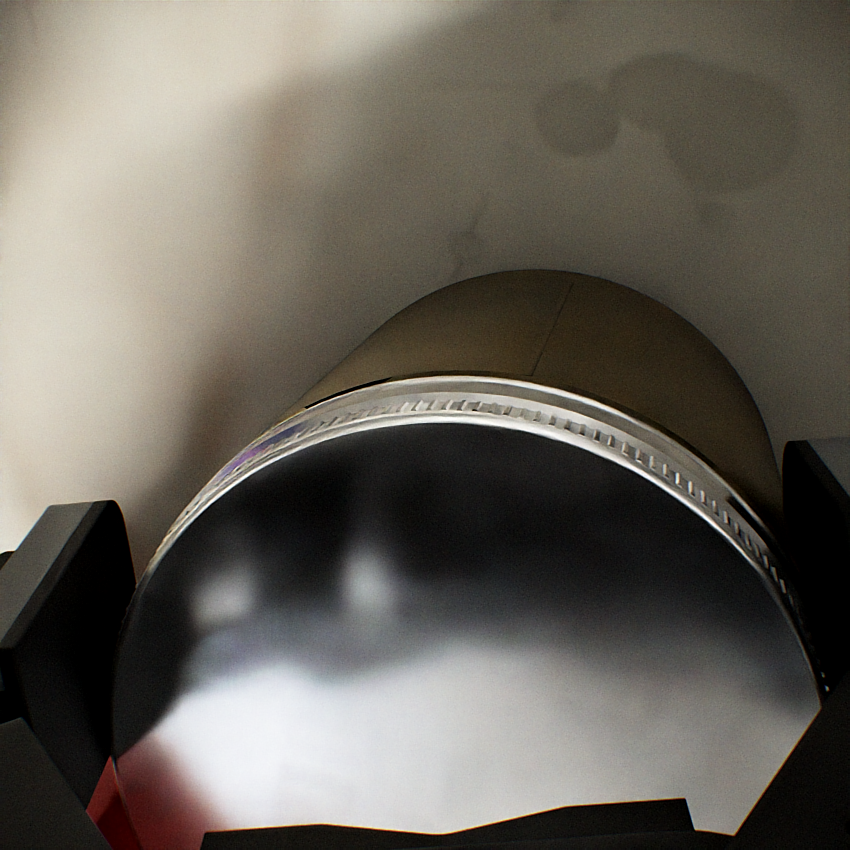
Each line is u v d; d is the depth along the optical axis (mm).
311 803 131
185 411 221
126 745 133
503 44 196
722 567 117
